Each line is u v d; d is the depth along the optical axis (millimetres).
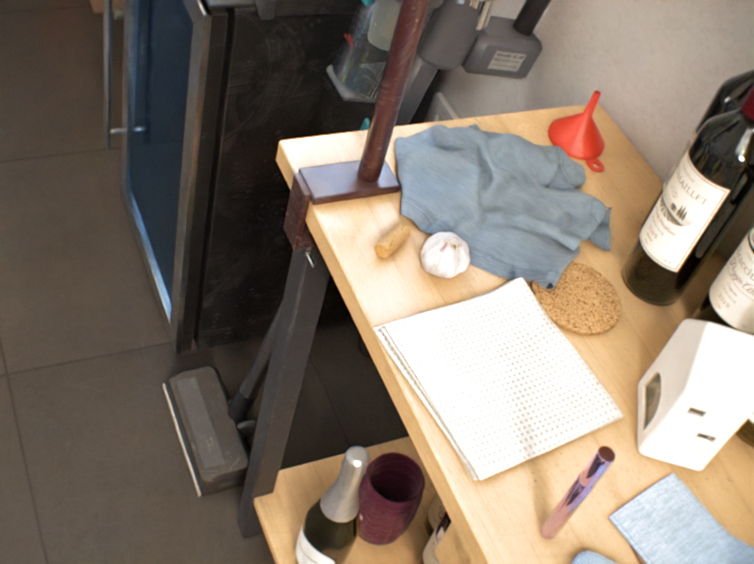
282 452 1495
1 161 2195
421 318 924
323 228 992
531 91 1395
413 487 1542
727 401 801
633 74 1187
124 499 1700
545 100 1367
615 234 1078
